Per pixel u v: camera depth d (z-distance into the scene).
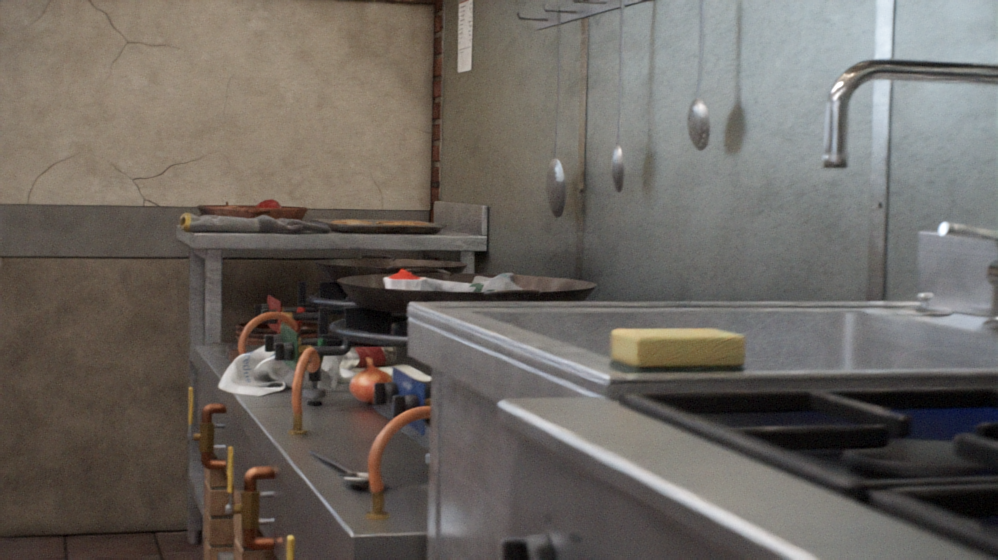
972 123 2.047
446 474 1.894
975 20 2.042
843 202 2.376
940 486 0.877
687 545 0.899
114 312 4.664
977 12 2.037
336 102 4.797
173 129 4.675
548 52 3.769
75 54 4.589
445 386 1.900
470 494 1.787
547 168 3.772
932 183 2.138
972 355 1.795
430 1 4.841
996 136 1.995
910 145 2.194
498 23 4.184
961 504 0.870
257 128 4.740
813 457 1.269
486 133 4.293
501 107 4.154
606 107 3.379
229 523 3.968
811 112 2.477
